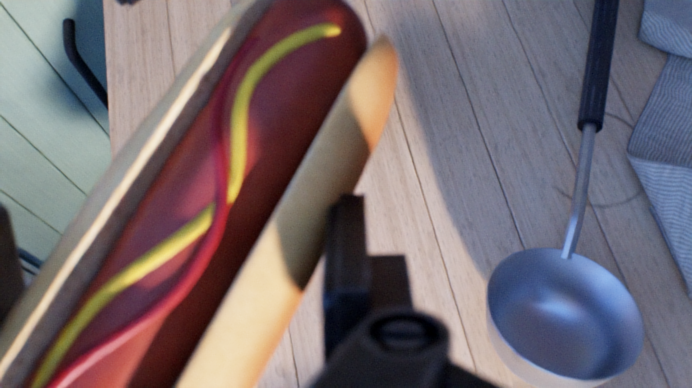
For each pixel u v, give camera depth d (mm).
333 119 111
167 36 418
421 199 353
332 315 83
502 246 338
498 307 313
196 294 107
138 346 102
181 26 421
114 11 431
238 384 104
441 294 328
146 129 115
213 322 102
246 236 112
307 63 115
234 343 103
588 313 312
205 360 100
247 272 104
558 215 343
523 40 397
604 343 300
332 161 111
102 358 101
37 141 740
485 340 316
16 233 940
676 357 306
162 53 411
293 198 107
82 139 757
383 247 342
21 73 629
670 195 317
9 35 580
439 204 351
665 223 321
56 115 703
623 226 338
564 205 346
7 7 549
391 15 413
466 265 334
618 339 292
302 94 115
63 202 886
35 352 108
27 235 954
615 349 291
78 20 582
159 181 113
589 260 305
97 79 612
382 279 99
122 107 394
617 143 360
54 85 657
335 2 120
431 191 355
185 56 409
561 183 352
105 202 110
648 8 384
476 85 384
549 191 350
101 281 107
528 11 407
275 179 114
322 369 69
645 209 342
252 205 111
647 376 304
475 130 370
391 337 77
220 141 110
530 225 342
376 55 117
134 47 415
